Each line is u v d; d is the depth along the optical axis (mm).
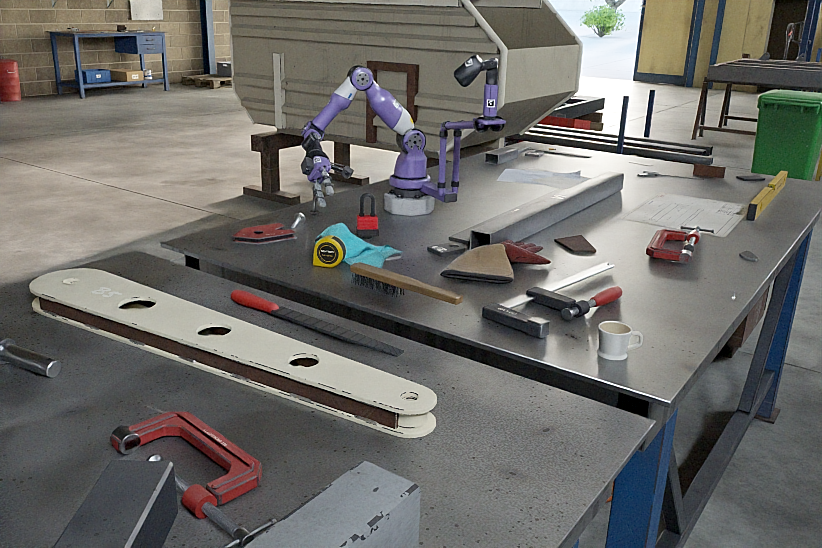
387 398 1085
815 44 13415
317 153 1967
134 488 658
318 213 2163
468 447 1054
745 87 14261
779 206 2398
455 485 970
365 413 1097
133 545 599
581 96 9551
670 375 1276
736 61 9195
